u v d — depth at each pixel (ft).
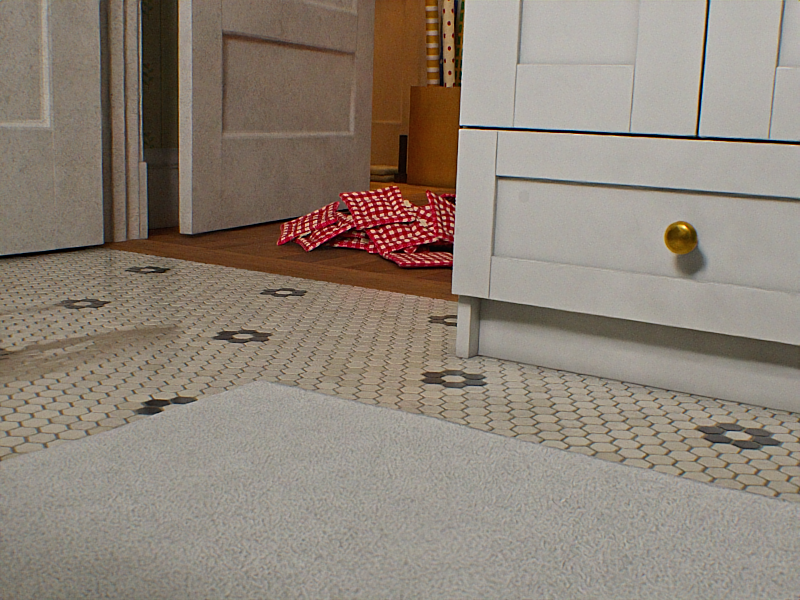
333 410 3.139
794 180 3.090
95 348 3.872
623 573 2.077
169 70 7.639
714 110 3.194
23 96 5.895
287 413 3.090
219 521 2.267
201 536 2.184
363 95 9.455
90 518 2.254
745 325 3.239
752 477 2.713
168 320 4.425
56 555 2.060
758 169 3.145
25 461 2.591
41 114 6.014
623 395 3.483
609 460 2.765
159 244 6.701
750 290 3.214
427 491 2.492
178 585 1.955
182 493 2.422
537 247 3.642
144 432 2.857
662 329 3.549
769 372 3.361
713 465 2.797
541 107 3.526
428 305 4.983
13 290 4.985
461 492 2.495
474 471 2.646
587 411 3.275
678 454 2.881
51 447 2.705
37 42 5.920
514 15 3.531
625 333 3.629
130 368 3.601
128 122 6.744
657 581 2.045
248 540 2.173
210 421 2.983
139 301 4.822
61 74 6.051
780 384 3.346
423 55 13.677
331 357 3.881
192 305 4.771
